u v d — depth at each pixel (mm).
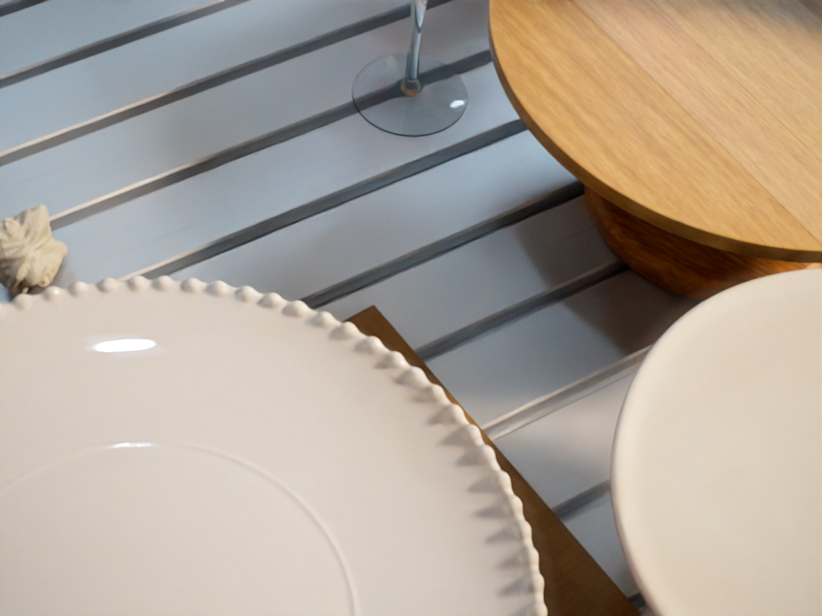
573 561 827
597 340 917
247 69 1035
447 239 956
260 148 1001
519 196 978
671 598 656
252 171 976
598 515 849
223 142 989
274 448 729
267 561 697
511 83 838
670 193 800
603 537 841
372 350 741
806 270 769
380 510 711
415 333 912
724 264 936
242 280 926
